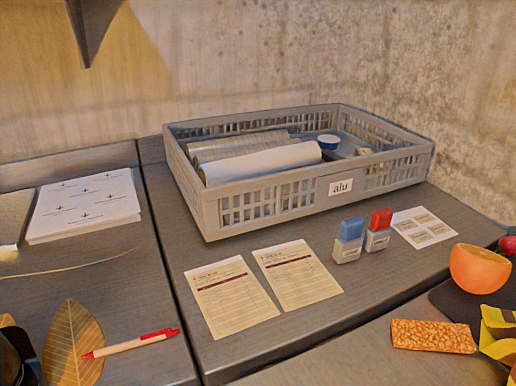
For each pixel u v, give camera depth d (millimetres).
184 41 805
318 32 953
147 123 870
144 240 602
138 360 384
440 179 811
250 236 622
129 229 631
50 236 585
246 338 423
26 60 657
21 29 625
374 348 406
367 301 481
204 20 800
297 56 965
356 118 997
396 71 870
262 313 460
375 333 428
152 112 861
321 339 450
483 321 427
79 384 345
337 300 484
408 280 518
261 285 511
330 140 960
